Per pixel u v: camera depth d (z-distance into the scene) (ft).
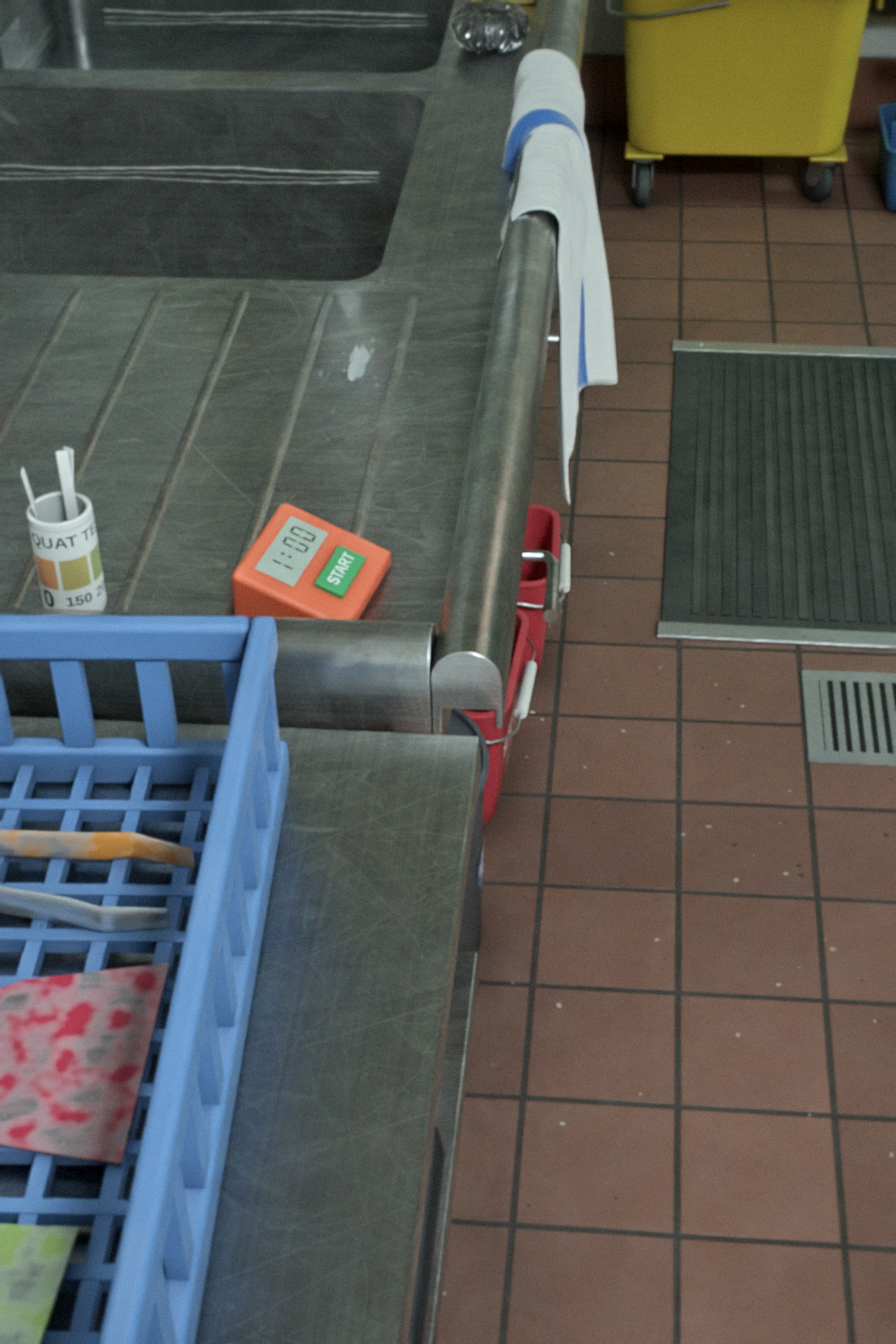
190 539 3.821
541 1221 5.929
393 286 4.681
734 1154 6.113
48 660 3.396
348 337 4.478
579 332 5.509
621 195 11.920
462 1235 5.895
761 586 8.558
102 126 5.859
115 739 3.206
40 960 2.879
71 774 3.219
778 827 7.320
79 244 6.104
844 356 10.208
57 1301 2.443
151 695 3.119
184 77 5.822
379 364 4.372
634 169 11.642
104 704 3.443
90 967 2.841
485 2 5.962
